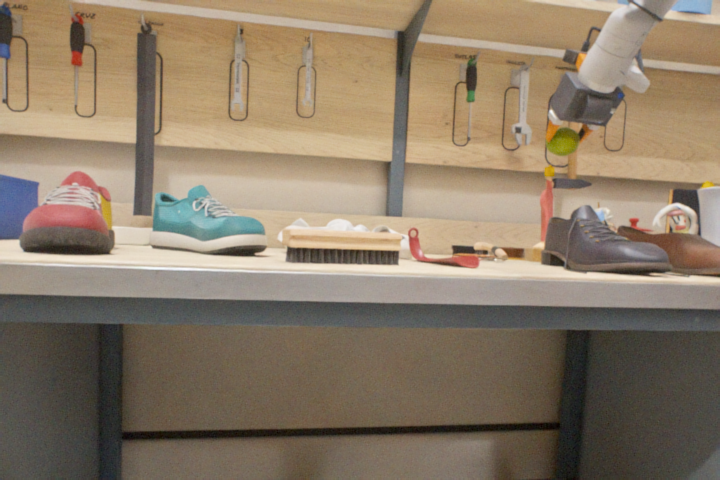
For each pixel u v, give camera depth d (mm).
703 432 1026
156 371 1271
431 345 1388
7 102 1124
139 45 1119
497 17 1160
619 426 1264
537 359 1446
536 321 700
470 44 1341
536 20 1167
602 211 1245
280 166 1283
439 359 1395
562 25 1188
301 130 1236
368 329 1355
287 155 1284
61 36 1132
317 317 648
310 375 1338
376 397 1373
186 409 1291
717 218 952
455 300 640
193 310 622
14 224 1015
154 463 1288
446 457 1422
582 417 1410
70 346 1000
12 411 775
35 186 1096
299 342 1326
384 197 1334
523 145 1335
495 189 1384
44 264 556
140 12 1155
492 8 1116
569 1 1091
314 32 1223
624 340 1256
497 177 1383
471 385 1417
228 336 1294
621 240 797
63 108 1144
